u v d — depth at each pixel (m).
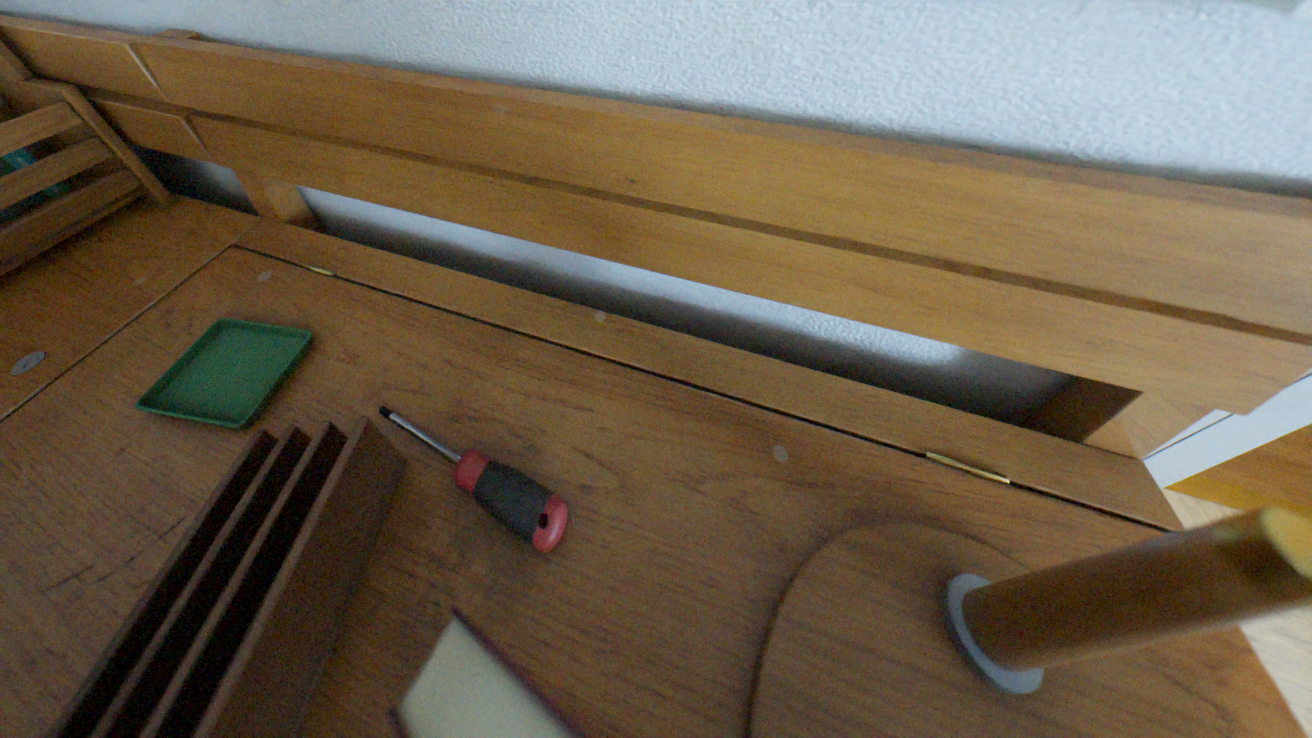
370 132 0.443
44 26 0.536
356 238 0.724
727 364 0.460
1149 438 0.371
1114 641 0.209
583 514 0.359
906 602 0.306
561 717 0.136
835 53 0.316
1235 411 0.318
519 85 0.424
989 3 0.270
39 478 0.385
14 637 0.307
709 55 0.346
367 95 0.418
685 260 0.411
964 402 0.497
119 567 0.336
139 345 0.487
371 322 0.507
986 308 0.339
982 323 0.346
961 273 0.332
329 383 0.449
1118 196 0.263
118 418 0.424
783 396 0.433
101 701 0.266
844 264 0.359
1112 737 0.259
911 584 0.314
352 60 0.476
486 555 0.339
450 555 0.339
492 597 0.320
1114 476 0.375
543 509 0.344
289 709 0.265
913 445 0.396
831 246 0.356
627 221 0.409
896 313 0.367
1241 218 0.249
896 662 0.284
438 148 0.423
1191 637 0.299
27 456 0.399
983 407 0.492
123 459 0.396
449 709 0.173
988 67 0.291
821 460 0.388
